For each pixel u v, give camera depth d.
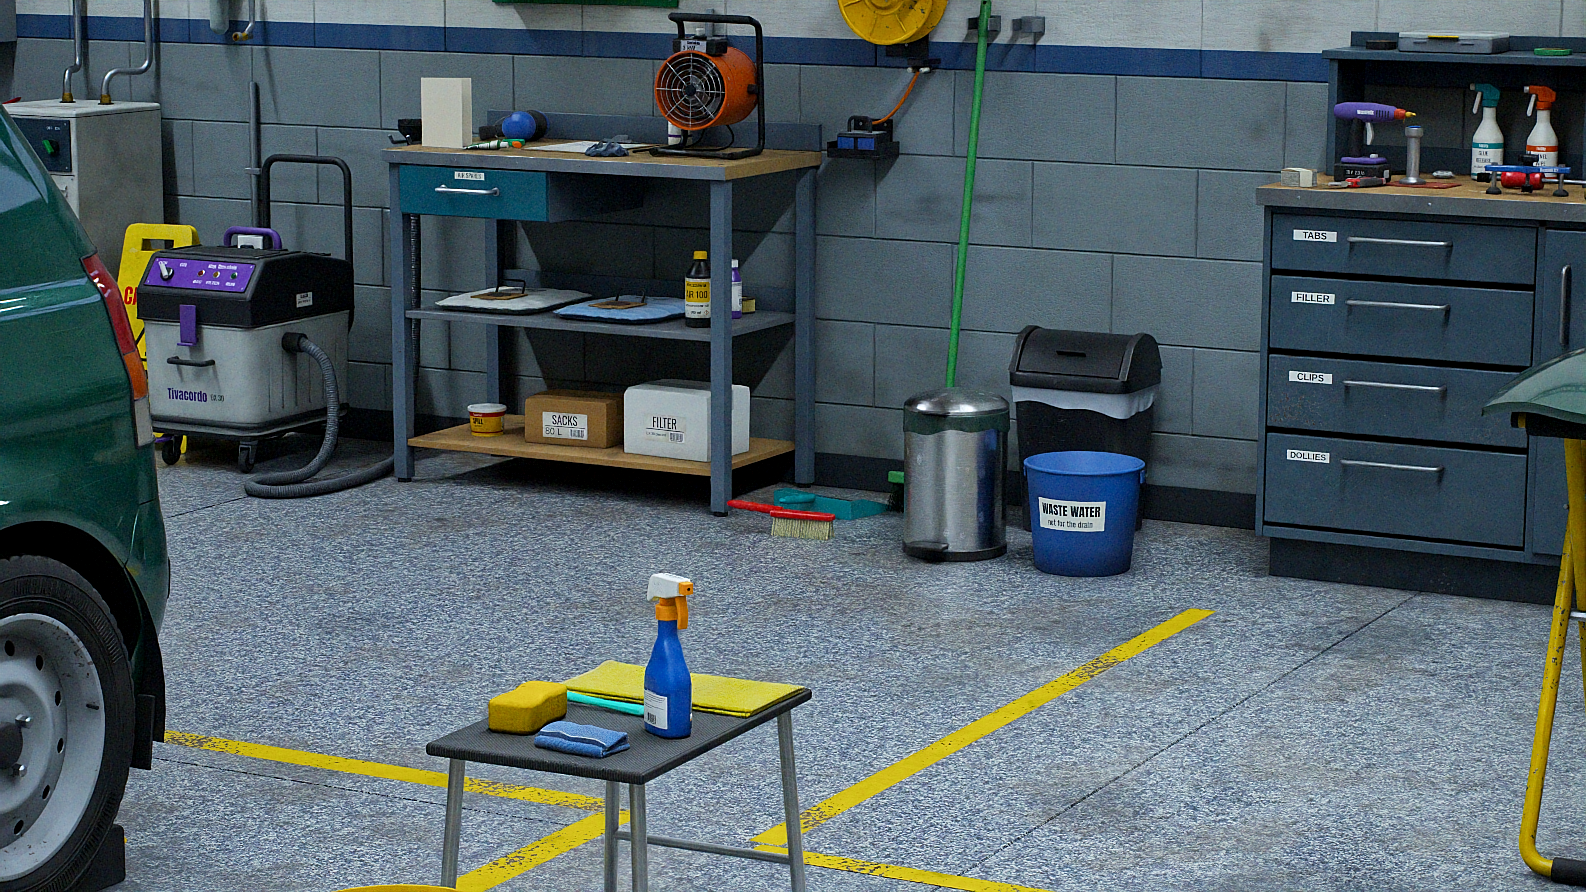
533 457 8.489
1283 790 5.810
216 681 6.562
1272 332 7.441
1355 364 7.360
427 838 5.505
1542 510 7.189
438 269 9.146
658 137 8.717
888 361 8.523
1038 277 8.286
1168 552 7.837
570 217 8.438
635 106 8.767
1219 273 8.055
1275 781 5.868
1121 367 7.888
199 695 6.451
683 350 8.811
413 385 9.064
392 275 8.606
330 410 8.757
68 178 9.181
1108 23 8.094
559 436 8.577
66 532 5.096
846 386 8.592
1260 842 5.499
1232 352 8.070
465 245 9.092
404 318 8.612
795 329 8.570
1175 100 8.041
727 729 4.588
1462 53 7.475
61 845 5.063
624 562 7.702
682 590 4.482
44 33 9.682
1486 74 7.667
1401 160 7.771
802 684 6.555
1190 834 5.543
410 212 8.533
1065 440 7.974
